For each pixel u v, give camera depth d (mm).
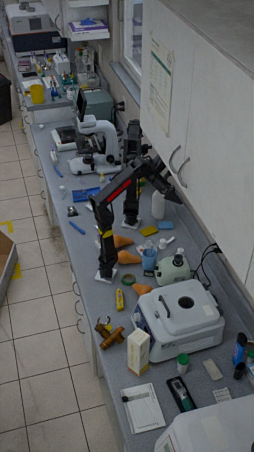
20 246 3713
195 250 2385
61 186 2960
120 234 2472
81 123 2874
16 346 3015
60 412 2685
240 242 1238
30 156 4691
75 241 2429
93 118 2915
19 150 4773
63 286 3401
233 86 1119
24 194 4222
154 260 2234
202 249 2344
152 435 1672
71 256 2346
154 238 2450
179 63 1403
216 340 1902
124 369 1870
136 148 2280
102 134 3481
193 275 2232
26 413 2679
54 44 4235
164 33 1472
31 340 3050
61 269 3528
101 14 3295
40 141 3401
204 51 1231
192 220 2408
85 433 2596
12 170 4505
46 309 3242
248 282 1237
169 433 1458
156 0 1484
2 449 2526
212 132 1276
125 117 3348
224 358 1911
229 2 1461
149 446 1642
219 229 1351
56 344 3029
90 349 2614
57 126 3566
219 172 1281
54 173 3099
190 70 1337
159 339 1801
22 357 2954
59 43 4242
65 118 3679
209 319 1830
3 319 3176
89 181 3034
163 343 1797
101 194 1933
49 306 3262
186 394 1787
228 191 1250
